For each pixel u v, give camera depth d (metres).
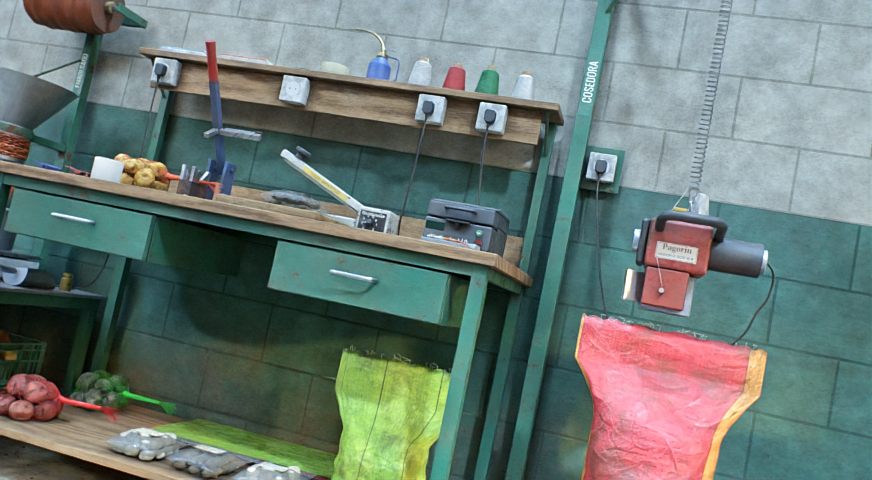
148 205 2.051
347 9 2.746
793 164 2.328
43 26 3.049
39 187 2.139
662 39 2.470
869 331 2.221
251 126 2.775
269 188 2.727
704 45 2.436
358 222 2.294
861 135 2.294
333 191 2.357
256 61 2.629
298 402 2.598
